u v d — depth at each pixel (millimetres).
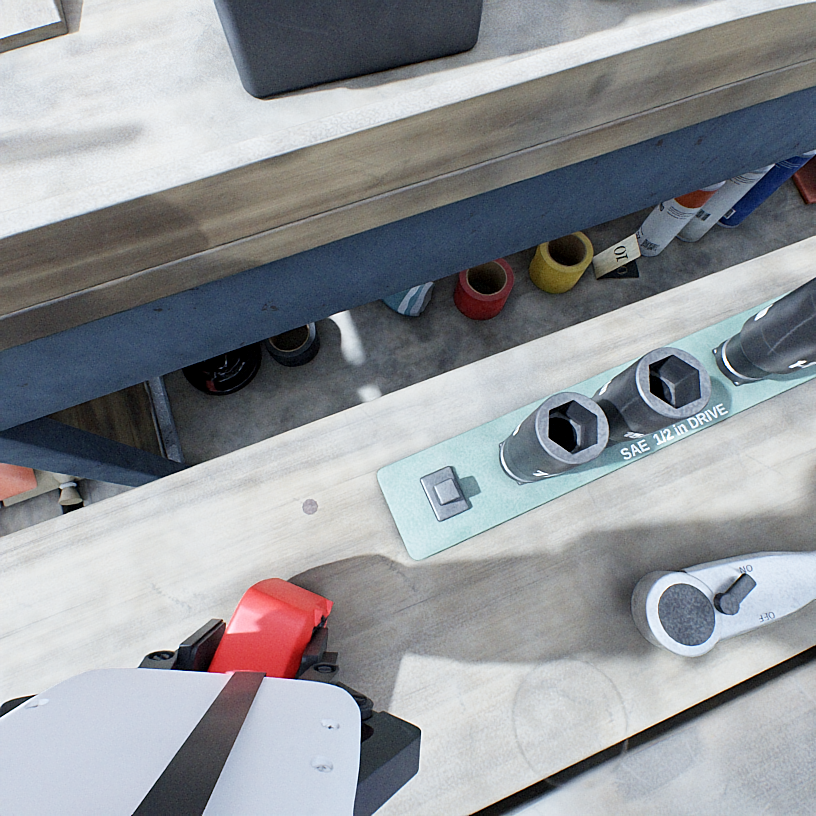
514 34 311
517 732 247
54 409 383
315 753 111
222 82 297
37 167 277
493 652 258
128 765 96
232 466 287
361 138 230
